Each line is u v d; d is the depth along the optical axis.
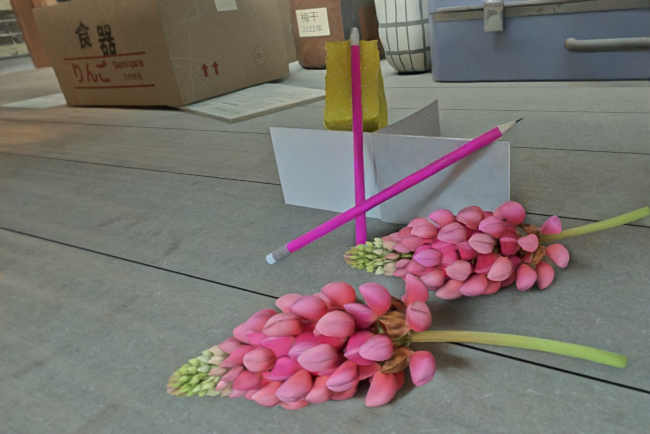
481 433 0.181
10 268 0.347
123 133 0.727
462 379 0.207
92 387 0.225
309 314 0.191
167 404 0.210
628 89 0.672
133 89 0.881
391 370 0.191
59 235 0.393
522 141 0.503
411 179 0.294
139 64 0.844
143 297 0.293
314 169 0.375
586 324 0.232
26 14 1.994
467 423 0.186
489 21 0.763
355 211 0.301
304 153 0.373
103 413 0.209
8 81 1.685
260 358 0.184
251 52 0.953
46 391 0.225
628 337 0.221
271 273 0.305
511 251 0.245
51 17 0.921
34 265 0.347
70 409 0.213
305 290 0.283
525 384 0.201
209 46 0.864
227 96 0.896
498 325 0.237
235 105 0.804
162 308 0.280
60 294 0.306
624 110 0.574
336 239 0.339
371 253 0.257
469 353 0.221
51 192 0.498
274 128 0.378
